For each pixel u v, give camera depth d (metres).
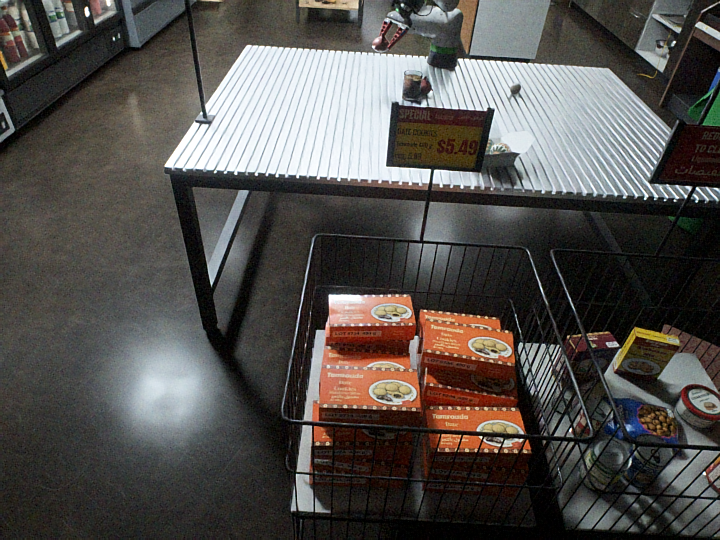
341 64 2.448
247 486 1.639
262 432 1.792
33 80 3.513
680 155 1.187
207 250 2.564
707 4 4.220
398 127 1.170
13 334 2.076
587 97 2.278
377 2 6.872
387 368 1.208
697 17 4.340
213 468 1.680
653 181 1.227
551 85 2.375
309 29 5.705
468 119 1.151
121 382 1.923
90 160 3.198
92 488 1.608
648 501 1.236
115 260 2.467
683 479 1.286
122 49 4.853
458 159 1.215
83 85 4.124
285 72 2.323
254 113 1.957
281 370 2.006
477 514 1.190
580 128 2.009
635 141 1.942
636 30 5.332
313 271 1.425
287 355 2.066
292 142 1.785
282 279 2.423
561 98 2.252
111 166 3.154
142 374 1.957
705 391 1.420
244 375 1.978
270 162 1.690
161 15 5.249
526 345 1.611
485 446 1.129
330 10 6.408
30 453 1.687
